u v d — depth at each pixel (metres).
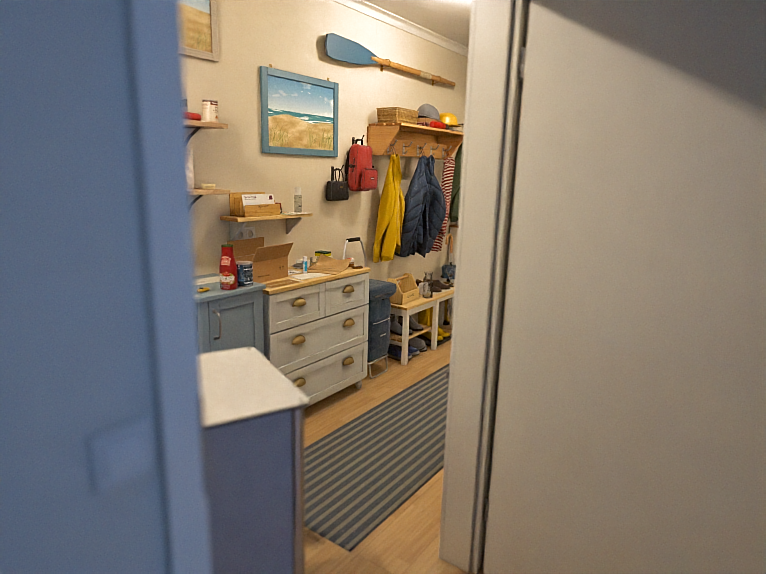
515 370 1.643
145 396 0.707
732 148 1.223
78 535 0.660
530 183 1.516
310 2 3.045
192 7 2.438
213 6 2.515
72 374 0.623
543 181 1.493
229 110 2.704
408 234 3.935
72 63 0.573
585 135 1.407
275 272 2.836
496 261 1.633
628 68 1.321
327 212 3.445
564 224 1.479
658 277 1.360
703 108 1.243
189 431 0.756
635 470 1.477
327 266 3.231
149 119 0.637
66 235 0.594
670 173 1.305
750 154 1.205
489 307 1.666
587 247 1.452
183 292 0.713
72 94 0.577
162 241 0.676
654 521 1.470
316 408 3.139
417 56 4.019
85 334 0.629
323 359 3.028
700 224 1.286
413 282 4.032
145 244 0.665
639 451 1.462
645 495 1.473
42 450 0.609
